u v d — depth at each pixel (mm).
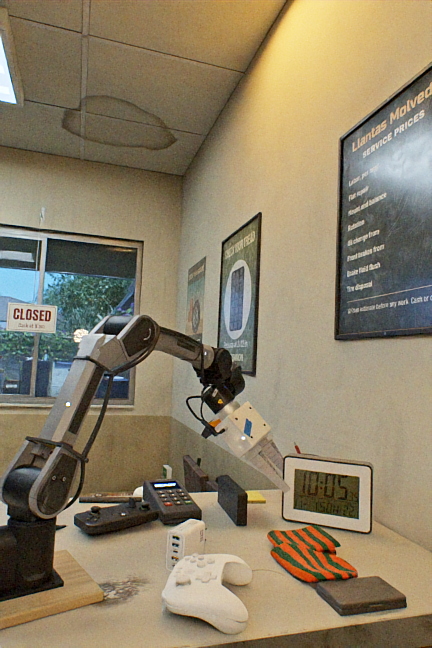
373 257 1055
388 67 1061
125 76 2154
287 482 965
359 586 653
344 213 1186
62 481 628
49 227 2991
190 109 2410
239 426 961
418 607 632
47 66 2108
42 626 549
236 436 960
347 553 806
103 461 2989
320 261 1302
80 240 3088
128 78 2168
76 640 524
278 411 1499
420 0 971
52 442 639
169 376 3157
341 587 647
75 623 558
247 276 1848
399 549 835
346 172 1191
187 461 2148
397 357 962
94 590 611
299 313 1404
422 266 901
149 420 3095
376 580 674
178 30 1840
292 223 1495
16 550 602
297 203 1470
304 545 771
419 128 937
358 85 1177
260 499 1079
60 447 652
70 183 3051
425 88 928
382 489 979
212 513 987
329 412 1202
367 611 611
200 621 574
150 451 3083
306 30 1494
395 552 820
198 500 1076
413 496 891
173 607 558
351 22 1231
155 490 999
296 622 581
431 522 843
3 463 2813
